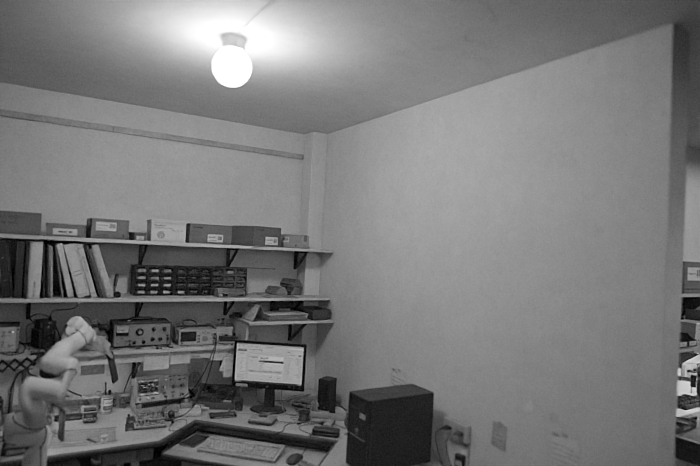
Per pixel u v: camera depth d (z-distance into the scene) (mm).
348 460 2551
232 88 2919
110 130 3305
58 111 3163
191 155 3593
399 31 2037
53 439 2665
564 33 1966
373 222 3376
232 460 2768
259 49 2305
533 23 1898
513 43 2090
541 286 2235
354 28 2031
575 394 2063
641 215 1878
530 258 2293
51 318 2992
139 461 2950
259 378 3322
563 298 2138
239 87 2893
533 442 2219
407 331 3008
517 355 2322
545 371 2191
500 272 2437
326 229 3913
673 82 1816
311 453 2922
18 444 2225
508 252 2402
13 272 3045
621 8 1741
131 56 2471
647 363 1827
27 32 2221
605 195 2005
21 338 3067
